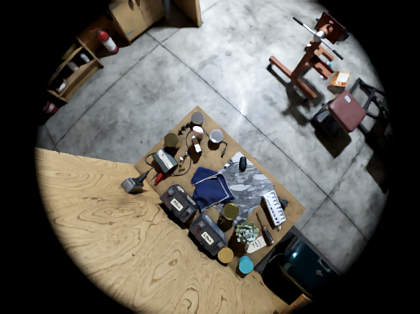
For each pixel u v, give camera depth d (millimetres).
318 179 1781
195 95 1972
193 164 933
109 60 2095
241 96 1960
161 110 1948
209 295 493
